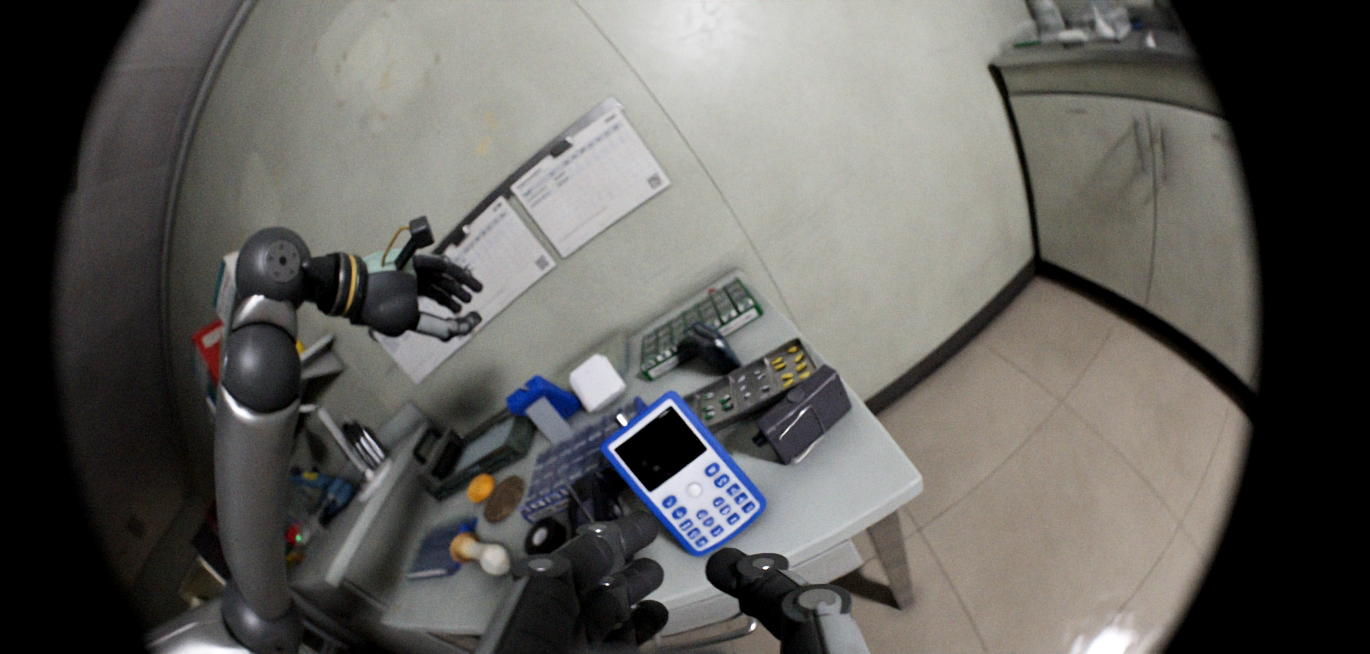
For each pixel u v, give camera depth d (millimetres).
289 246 163
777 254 812
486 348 880
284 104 522
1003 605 328
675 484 293
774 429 300
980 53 550
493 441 835
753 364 470
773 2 561
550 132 679
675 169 727
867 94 649
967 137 673
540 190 723
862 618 559
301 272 175
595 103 660
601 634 82
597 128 676
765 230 788
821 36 593
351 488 834
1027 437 573
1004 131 650
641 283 828
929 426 861
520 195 724
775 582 89
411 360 878
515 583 70
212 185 543
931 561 558
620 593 101
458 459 841
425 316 309
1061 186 541
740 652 657
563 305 842
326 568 434
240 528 100
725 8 572
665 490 293
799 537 248
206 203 562
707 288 819
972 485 624
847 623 59
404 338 849
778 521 274
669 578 284
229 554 84
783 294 854
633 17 579
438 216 734
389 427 976
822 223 783
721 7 571
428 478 719
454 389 930
